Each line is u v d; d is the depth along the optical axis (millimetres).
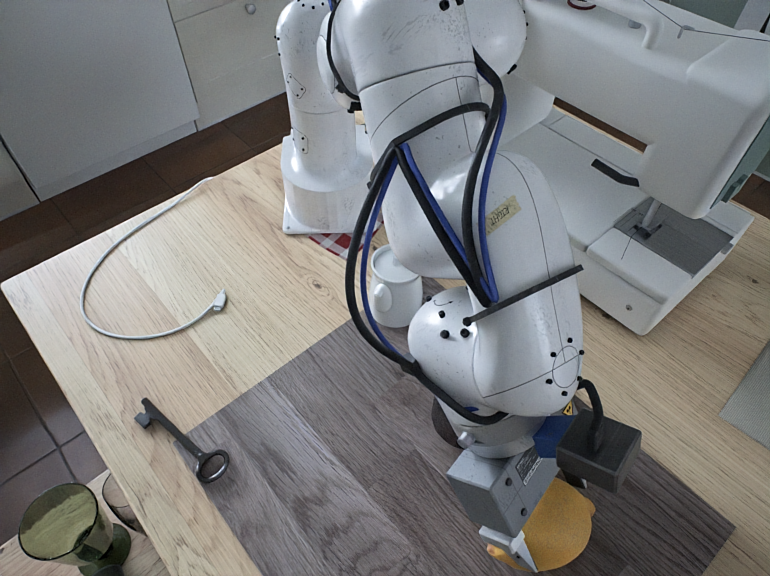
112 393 621
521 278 321
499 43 436
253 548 519
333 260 740
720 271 725
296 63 599
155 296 704
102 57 1674
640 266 619
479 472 414
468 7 424
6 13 1456
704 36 521
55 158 1761
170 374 635
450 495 548
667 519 534
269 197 815
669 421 598
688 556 514
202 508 544
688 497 547
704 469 566
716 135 500
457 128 345
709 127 501
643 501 544
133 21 1672
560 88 597
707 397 615
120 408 609
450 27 336
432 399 612
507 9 433
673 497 547
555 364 339
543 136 763
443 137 343
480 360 352
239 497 548
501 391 347
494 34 432
